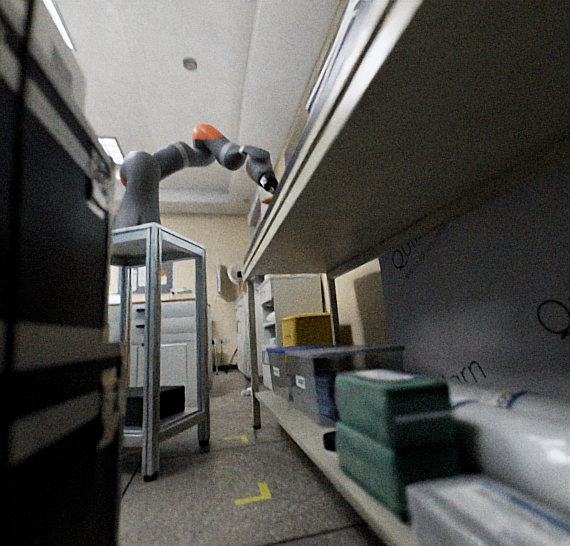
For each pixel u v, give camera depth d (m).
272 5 2.027
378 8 0.367
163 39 2.418
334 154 0.562
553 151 0.662
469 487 0.382
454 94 0.498
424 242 1.147
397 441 0.452
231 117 3.313
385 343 1.583
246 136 3.317
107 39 2.607
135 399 1.177
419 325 1.181
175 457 1.248
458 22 0.381
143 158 1.440
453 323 1.018
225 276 5.091
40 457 0.325
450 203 0.938
